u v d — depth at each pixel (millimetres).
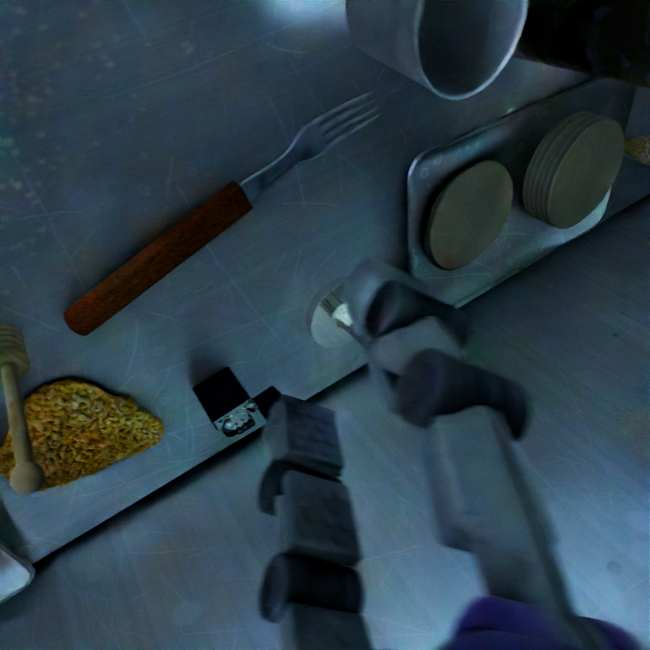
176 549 378
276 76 287
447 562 340
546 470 374
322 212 351
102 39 236
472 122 381
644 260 512
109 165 265
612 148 433
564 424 398
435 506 72
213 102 276
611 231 552
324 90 306
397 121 345
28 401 302
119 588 364
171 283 319
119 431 345
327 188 343
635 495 351
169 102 265
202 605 346
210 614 341
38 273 274
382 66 318
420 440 80
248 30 267
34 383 305
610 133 421
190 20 250
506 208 437
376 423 427
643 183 554
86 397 320
